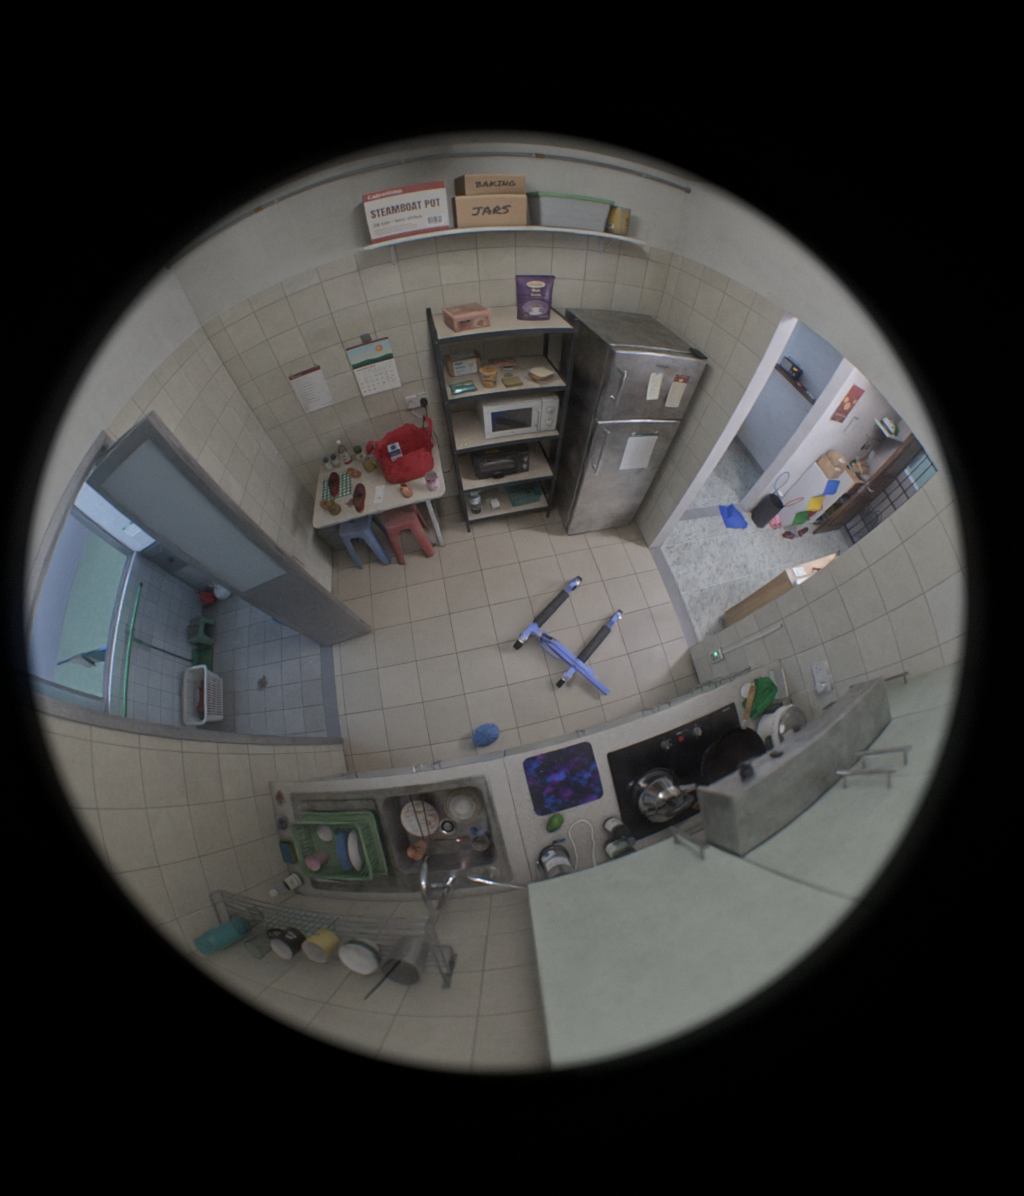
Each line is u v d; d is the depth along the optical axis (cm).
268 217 46.0
